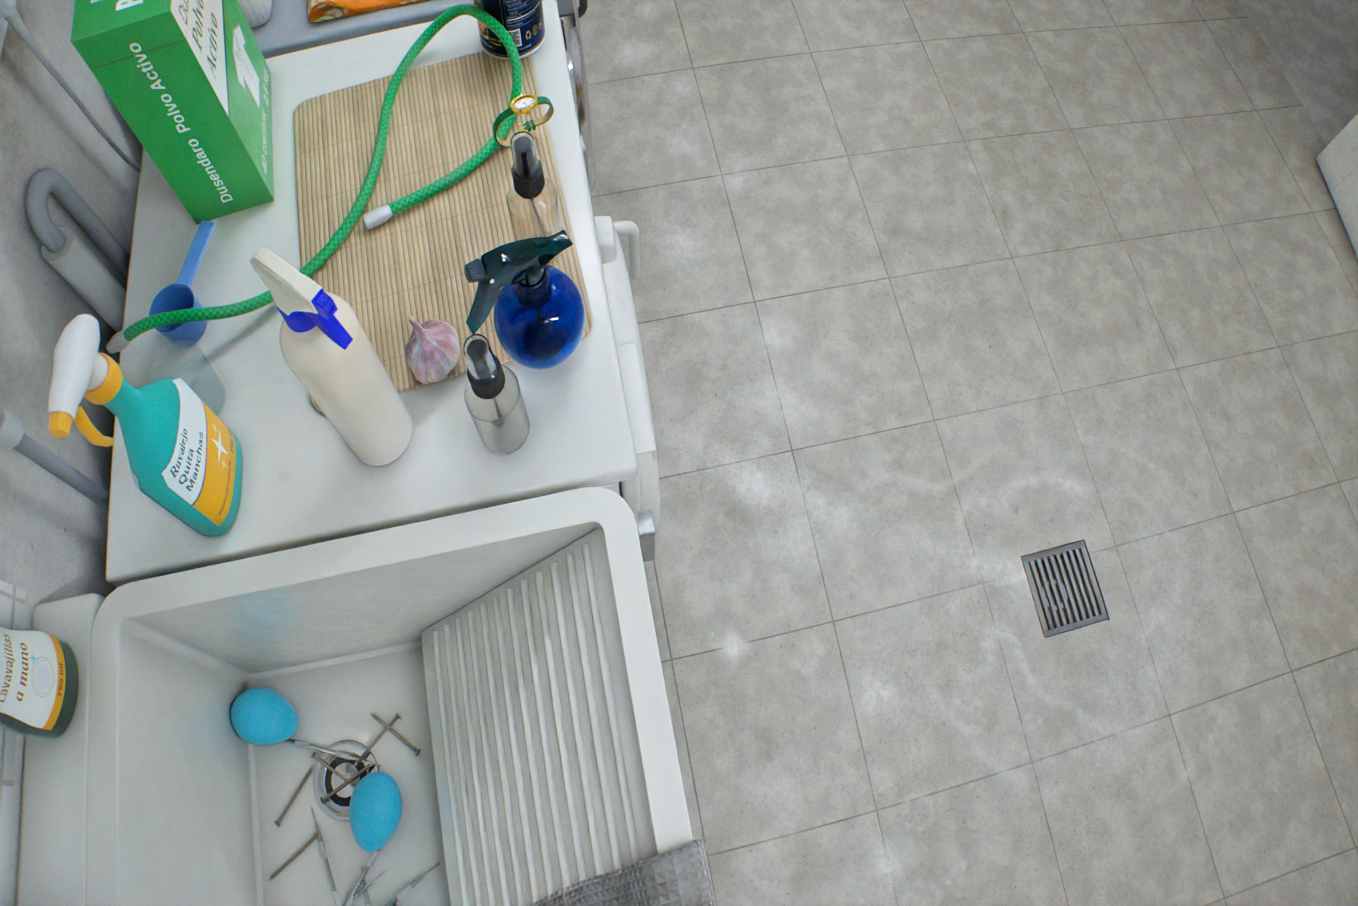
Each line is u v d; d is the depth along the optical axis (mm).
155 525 755
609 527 733
